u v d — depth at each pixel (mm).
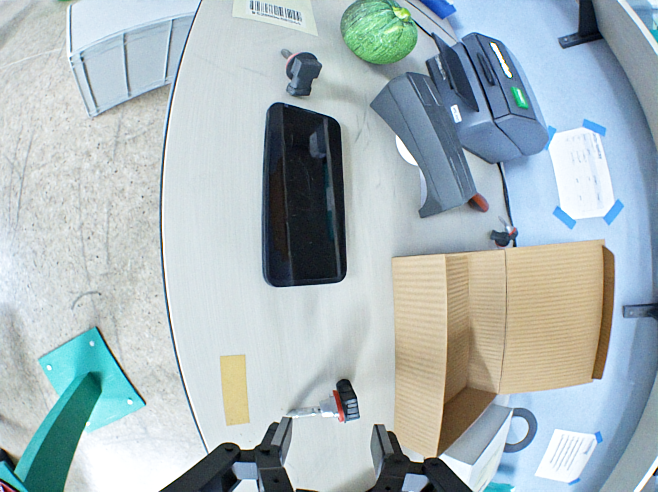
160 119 849
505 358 292
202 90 158
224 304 163
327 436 197
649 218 226
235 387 159
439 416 197
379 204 253
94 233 691
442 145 220
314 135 204
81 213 656
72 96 570
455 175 227
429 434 203
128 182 779
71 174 621
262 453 97
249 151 180
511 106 258
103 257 710
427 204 268
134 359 738
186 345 144
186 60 149
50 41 368
